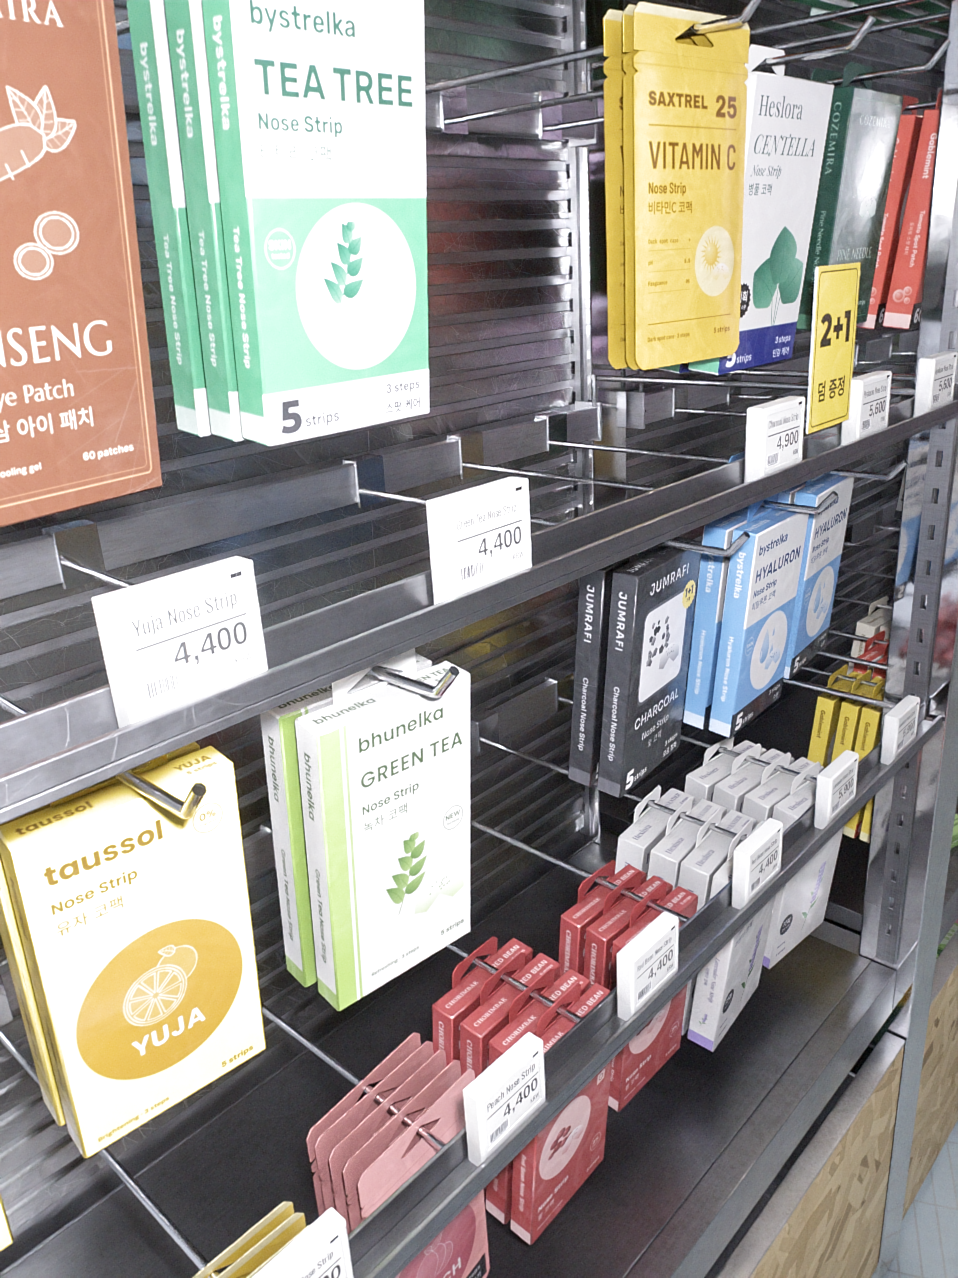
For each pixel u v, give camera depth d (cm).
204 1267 45.5
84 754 25.8
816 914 92.6
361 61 34.9
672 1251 69.3
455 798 47.3
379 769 43.2
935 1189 120.8
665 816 82.8
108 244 32.1
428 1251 55.6
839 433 60.0
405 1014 92.6
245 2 31.2
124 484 35.1
